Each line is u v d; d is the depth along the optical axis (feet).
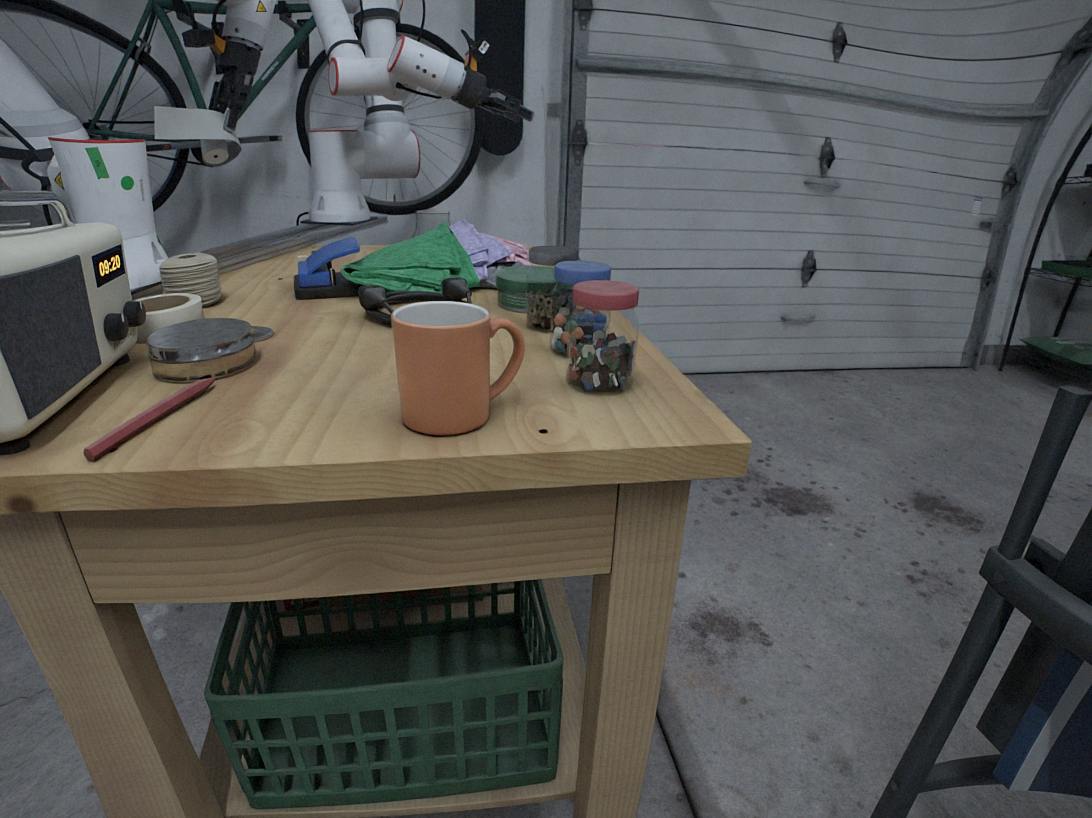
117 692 1.883
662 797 3.583
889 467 7.502
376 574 1.847
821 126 8.852
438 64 3.899
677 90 8.351
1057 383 10.700
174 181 6.942
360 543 1.792
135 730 1.966
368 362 2.176
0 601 4.777
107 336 1.875
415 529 1.802
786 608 5.161
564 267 2.180
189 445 1.569
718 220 9.225
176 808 2.164
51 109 2.747
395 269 3.032
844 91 8.523
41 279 1.515
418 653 3.570
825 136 8.925
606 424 1.765
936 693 2.372
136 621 2.006
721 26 8.051
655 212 9.022
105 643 1.793
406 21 7.616
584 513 1.878
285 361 2.160
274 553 1.759
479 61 7.714
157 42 7.175
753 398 9.414
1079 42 8.927
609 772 2.429
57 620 1.730
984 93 8.973
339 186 4.776
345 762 2.888
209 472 1.477
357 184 4.888
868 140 9.040
